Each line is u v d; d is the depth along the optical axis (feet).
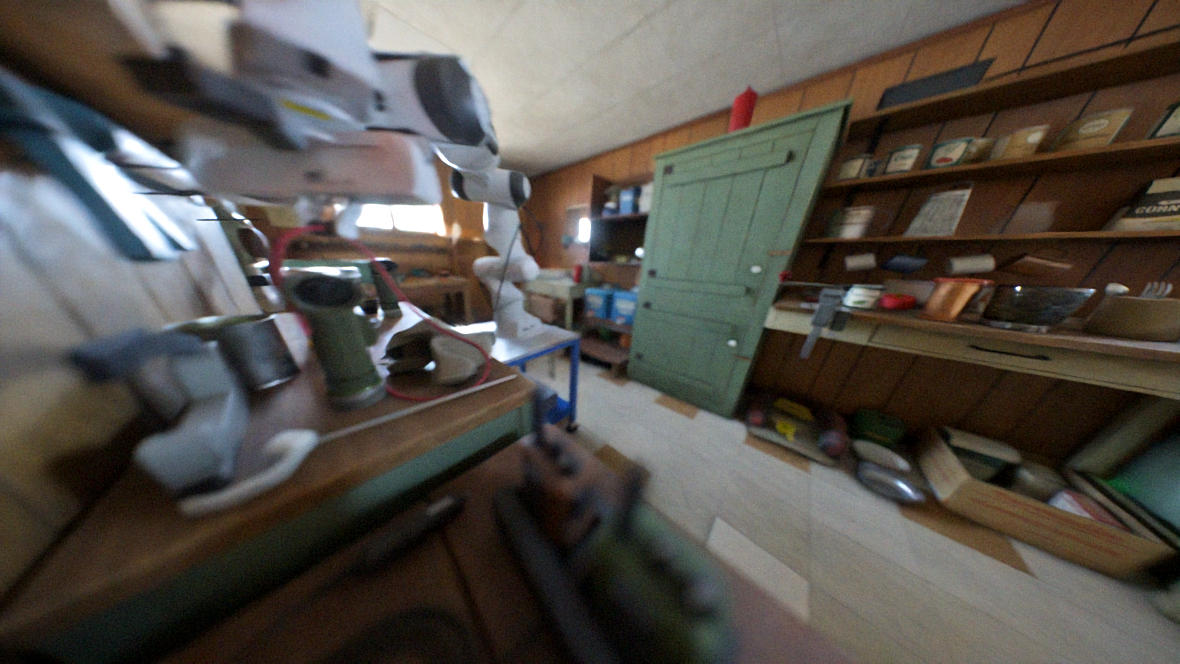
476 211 7.430
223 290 1.495
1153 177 2.196
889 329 2.495
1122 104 2.209
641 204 4.808
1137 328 1.799
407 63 0.843
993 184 2.712
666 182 3.841
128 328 0.775
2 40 0.614
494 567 0.547
